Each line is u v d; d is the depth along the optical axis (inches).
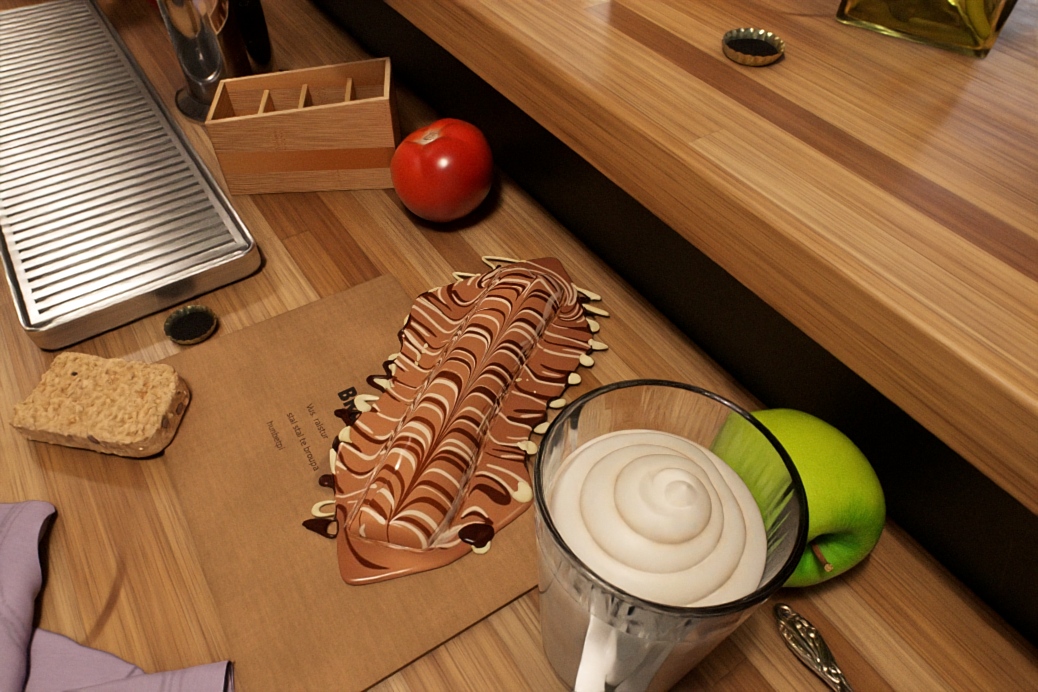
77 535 13.66
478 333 16.31
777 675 12.20
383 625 12.47
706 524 8.71
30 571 12.75
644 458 9.32
